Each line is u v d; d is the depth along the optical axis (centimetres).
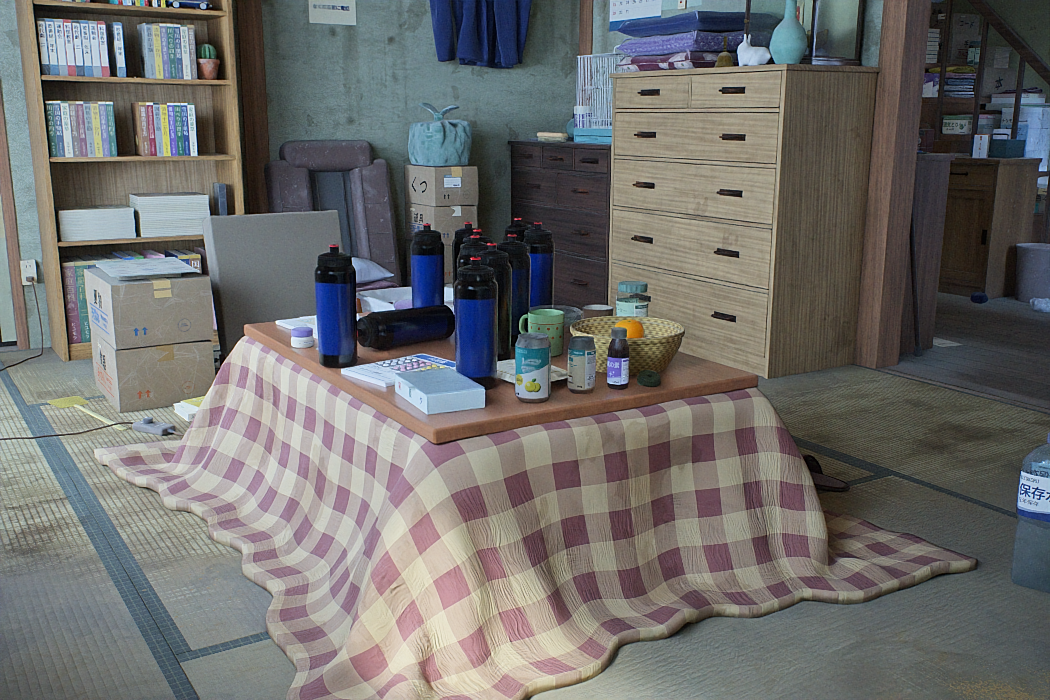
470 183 457.9
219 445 253.2
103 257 398.6
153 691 167.1
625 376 200.8
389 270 456.6
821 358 378.4
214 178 429.3
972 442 296.1
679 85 387.2
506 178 505.3
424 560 172.2
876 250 374.3
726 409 206.0
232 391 260.4
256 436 249.1
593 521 190.5
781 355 367.1
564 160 460.0
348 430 205.0
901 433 304.0
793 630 187.5
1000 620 192.1
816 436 300.6
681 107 387.7
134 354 318.7
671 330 223.2
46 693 166.7
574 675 168.7
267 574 203.9
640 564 195.1
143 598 198.8
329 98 451.0
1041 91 606.4
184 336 325.5
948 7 563.6
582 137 462.0
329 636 177.9
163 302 319.7
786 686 169.3
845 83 357.8
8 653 179.0
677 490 201.4
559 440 185.6
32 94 372.0
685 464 202.3
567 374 207.4
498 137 498.6
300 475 225.8
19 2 371.0
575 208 457.0
